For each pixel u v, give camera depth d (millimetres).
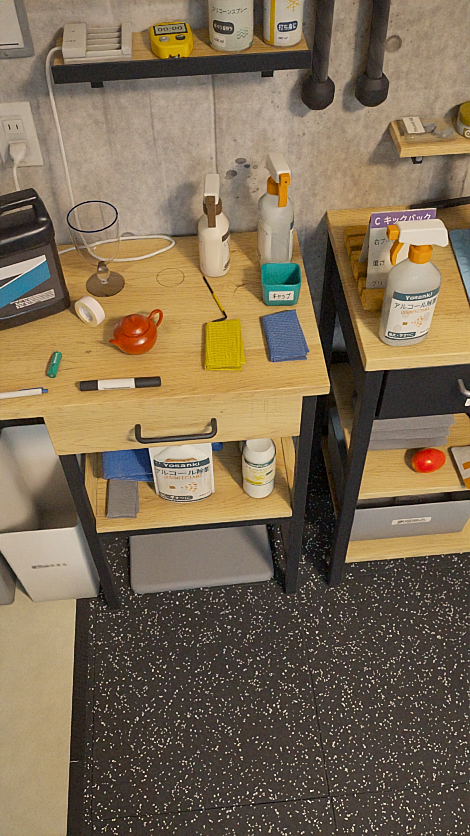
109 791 1638
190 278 1421
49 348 1317
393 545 1833
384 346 1264
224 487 1635
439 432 1619
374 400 1347
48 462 1909
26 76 1237
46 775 1660
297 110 1325
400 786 1633
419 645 1824
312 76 1237
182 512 1598
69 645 1840
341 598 1902
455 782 1636
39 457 1891
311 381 1259
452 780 1639
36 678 1792
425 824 1588
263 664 1802
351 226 1406
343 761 1666
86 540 1740
